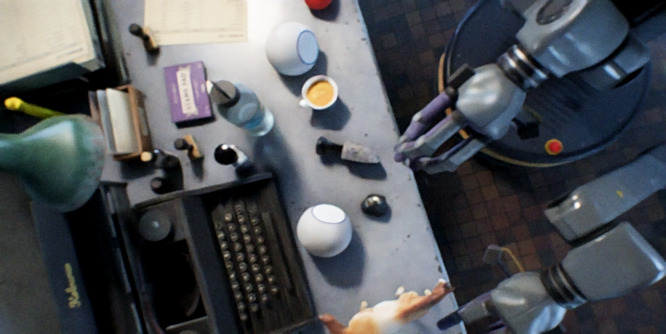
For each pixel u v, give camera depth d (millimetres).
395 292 790
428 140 560
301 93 838
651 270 482
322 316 761
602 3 450
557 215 549
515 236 1482
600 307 1437
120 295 649
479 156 1424
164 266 816
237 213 781
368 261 799
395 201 803
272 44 765
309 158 826
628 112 1229
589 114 1239
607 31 459
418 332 780
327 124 828
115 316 642
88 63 783
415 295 685
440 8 1572
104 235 659
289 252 779
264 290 765
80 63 785
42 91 884
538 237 1475
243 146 841
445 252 1501
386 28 1586
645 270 483
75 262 658
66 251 652
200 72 844
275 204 789
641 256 488
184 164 850
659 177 611
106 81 839
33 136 529
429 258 789
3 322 871
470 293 1482
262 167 834
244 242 771
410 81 1562
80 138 546
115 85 868
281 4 856
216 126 849
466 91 537
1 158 497
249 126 741
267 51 782
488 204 1500
